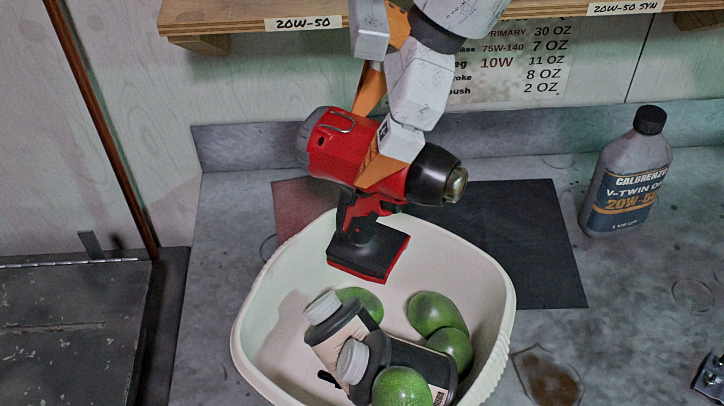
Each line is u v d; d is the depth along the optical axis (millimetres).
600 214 1033
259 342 858
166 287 1229
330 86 1079
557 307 995
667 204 1127
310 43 1017
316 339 839
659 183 1007
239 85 1068
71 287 1030
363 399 757
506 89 1098
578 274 1034
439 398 768
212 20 743
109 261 1062
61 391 916
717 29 1041
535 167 1190
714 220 1101
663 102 1135
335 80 1071
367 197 669
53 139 1129
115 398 907
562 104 1134
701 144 1214
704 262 1046
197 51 910
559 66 1070
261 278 848
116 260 1062
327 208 1133
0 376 933
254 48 1018
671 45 1058
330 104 1106
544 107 1130
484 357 808
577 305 997
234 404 905
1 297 1021
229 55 1025
